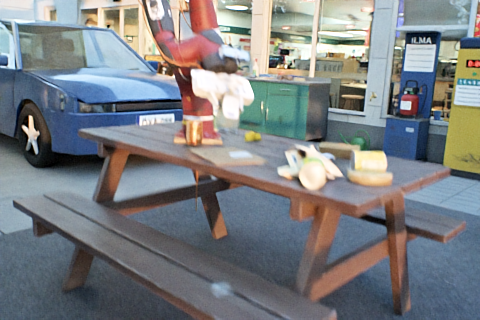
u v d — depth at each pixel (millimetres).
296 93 5964
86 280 2209
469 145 4612
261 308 1219
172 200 2425
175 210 3288
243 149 1886
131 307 1989
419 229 1890
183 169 4517
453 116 4685
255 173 1487
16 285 2131
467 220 3361
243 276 1395
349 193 1302
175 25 8277
